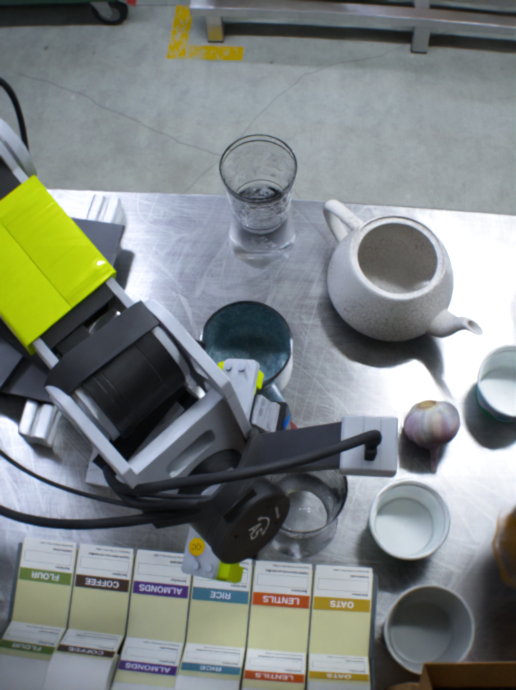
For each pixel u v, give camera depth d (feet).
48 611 2.419
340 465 1.726
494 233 2.996
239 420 1.655
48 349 1.546
